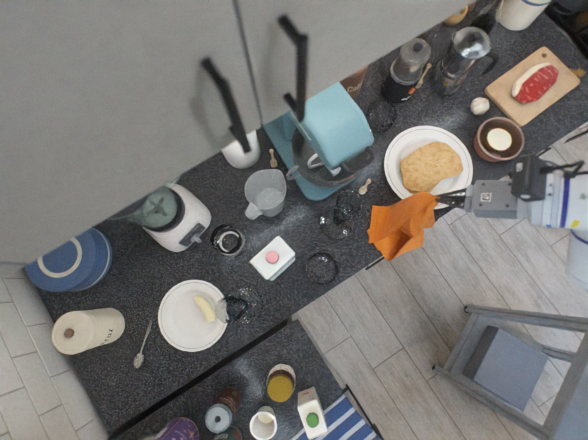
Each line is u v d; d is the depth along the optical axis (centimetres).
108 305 97.8
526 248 190.1
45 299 98.3
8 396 74.5
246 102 40.7
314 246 100.6
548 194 58.1
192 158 45.1
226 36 29.7
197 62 30.5
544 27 113.7
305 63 33.2
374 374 178.4
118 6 22.2
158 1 23.5
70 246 92.2
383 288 186.6
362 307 184.8
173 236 89.5
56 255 91.8
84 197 38.8
